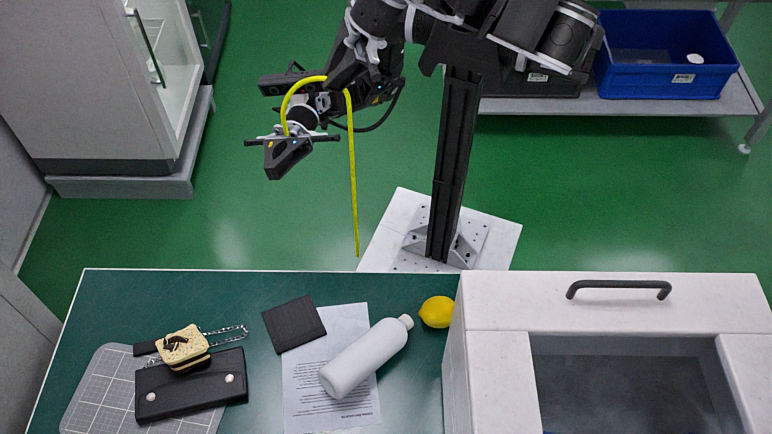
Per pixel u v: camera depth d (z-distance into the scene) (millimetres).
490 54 946
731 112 2277
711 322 754
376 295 1161
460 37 943
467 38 939
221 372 1045
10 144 2041
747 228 2176
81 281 1179
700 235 2157
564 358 902
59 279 2047
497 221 1610
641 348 883
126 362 1076
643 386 876
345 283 1177
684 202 2247
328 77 793
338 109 1110
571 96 2306
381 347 1027
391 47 1075
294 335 1100
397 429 1009
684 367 894
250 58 2742
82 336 1109
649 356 904
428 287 1171
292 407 1030
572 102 2309
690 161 2369
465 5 698
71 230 2169
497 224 1604
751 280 790
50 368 1072
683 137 2447
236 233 2162
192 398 1013
